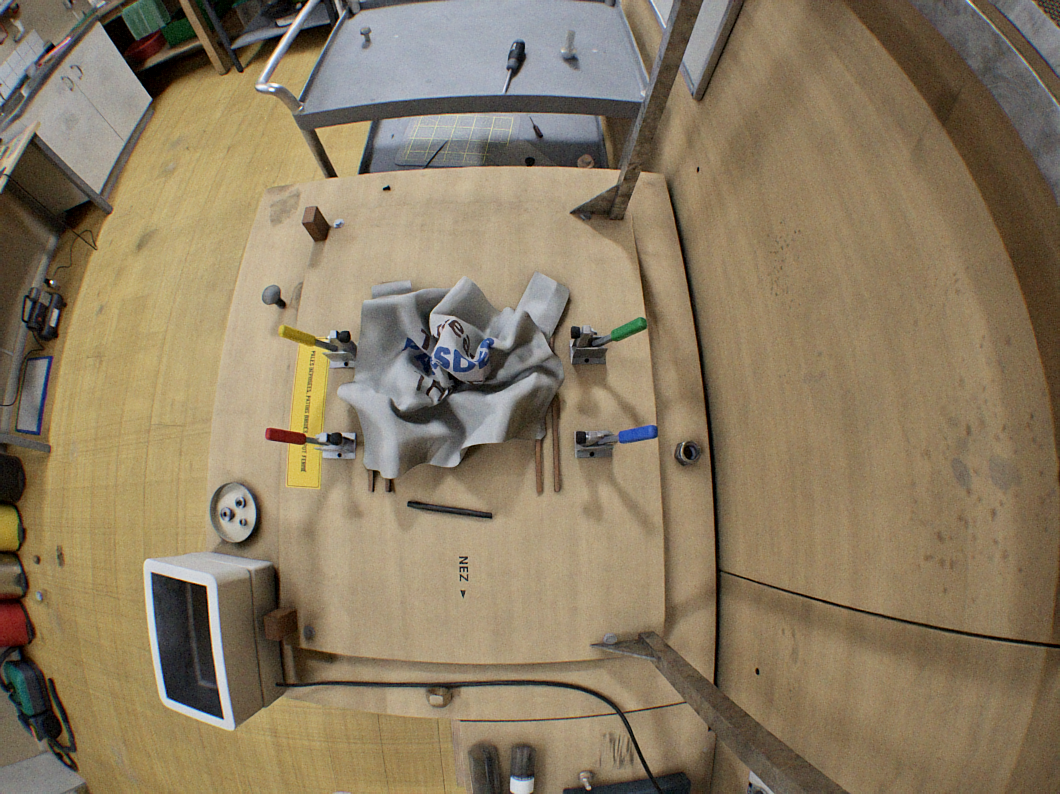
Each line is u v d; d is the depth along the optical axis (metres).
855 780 0.175
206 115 1.648
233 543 0.466
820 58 0.248
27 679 0.671
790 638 0.326
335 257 0.559
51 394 1.207
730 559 0.472
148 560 0.329
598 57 0.648
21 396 1.168
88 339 1.288
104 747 0.773
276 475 0.494
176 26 1.353
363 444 0.494
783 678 0.320
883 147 0.212
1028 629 0.091
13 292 1.139
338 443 0.422
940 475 0.187
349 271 0.554
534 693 0.438
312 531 0.462
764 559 0.396
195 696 0.315
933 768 0.111
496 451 0.499
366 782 0.938
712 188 0.504
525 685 0.441
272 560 0.464
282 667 0.425
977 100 0.118
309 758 0.946
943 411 0.188
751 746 0.182
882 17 0.163
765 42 0.318
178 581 0.371
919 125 0.172
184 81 1.766
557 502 0.486
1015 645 0.096
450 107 0.595
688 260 0.607
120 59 1.197
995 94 0.055
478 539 0.471
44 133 0.880
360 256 0.561
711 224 0.520
